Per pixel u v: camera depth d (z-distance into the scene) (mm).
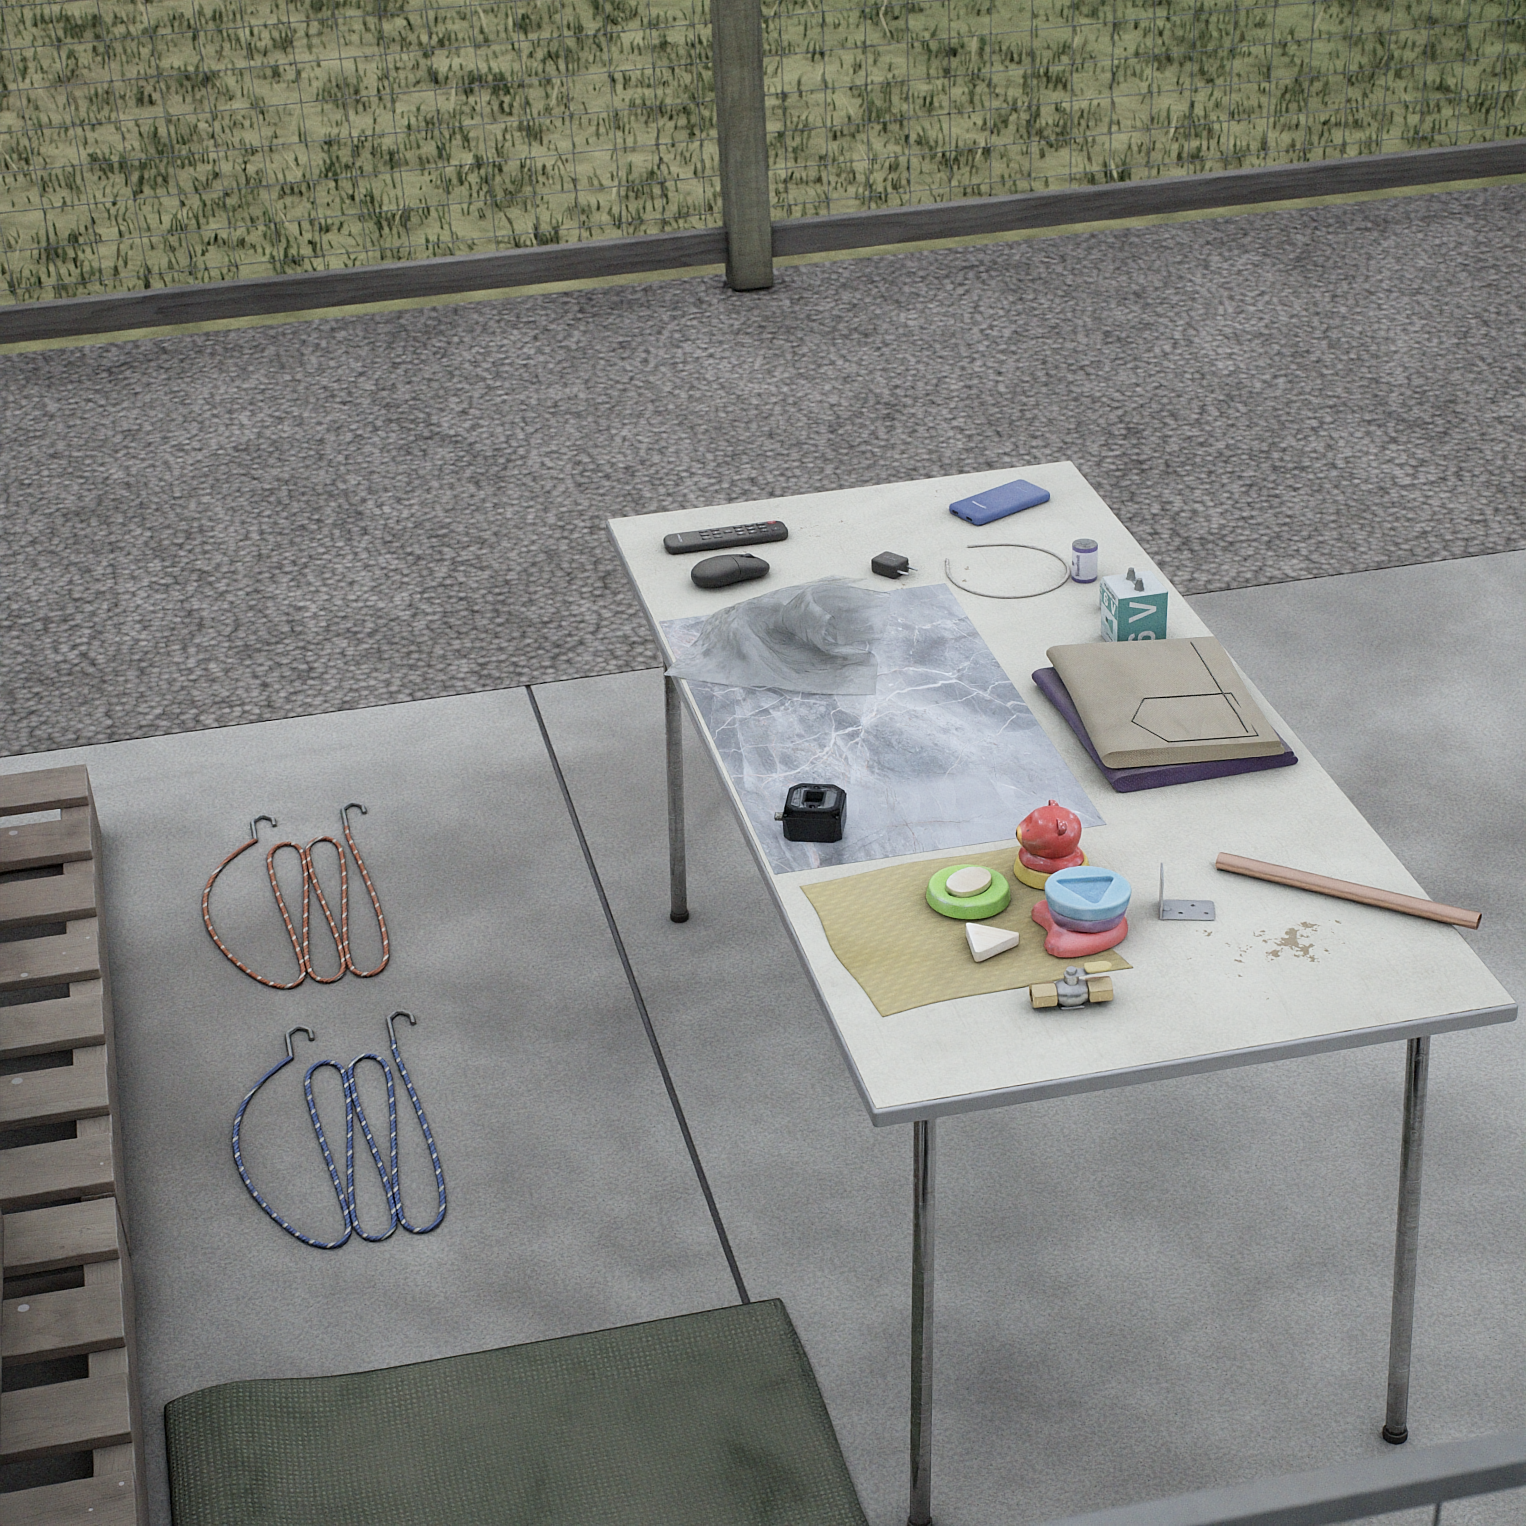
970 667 3696
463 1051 4211
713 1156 3975
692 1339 3641
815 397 6287
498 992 4340
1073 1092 2938
